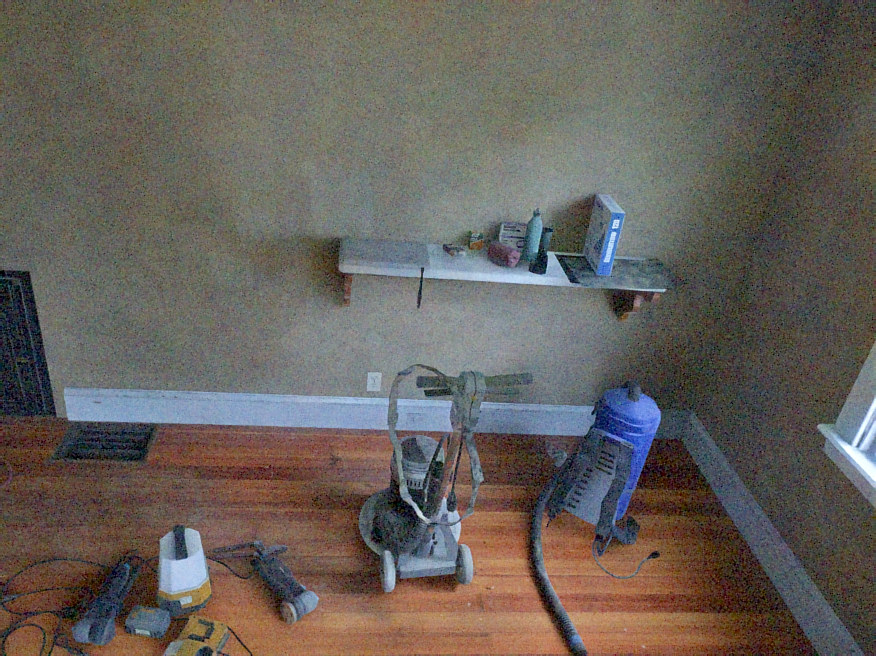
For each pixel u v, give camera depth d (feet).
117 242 10.042
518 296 11.036
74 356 10.883
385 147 9.699
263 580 9.000
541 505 10.405
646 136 9.944
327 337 11.103
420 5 8.860
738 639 9.003
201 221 9.994
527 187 10.162
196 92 9.140
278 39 8.913
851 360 8.698
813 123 9.646
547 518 10.535
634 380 10.121
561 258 10.448
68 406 11.233
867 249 8.535
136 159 9.495
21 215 9.738
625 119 9.799
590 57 9.349
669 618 9.167
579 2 9.006
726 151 10.158
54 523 9.475
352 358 11.335
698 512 11.024
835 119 9.221
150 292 10.464
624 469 9.389
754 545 10.357
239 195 9.855
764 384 10.415
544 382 11.899
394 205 10.122
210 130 9.389
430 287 10.824
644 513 10.866
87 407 11.273
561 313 11.257
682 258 10.955
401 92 9.357
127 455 11.066
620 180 10.233
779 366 10.087
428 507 8.409
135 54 8.861
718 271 11.125
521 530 10.258
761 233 10.686
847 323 8.798
